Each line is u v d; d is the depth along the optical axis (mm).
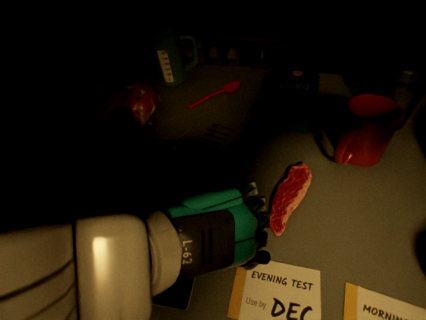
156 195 433
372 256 335
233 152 494
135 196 435
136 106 540
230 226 153
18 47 2509
